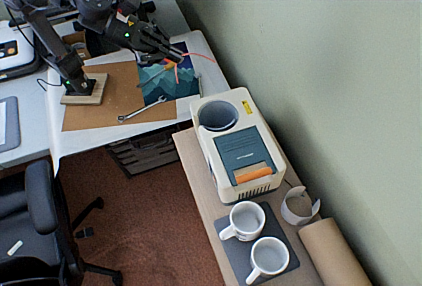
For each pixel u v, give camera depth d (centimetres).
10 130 124.5
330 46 57.4
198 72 117.8
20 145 121.3
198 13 152.6
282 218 82.5
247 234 71.7
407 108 44.7
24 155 119.0
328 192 80.2
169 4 159.2
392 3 40.9
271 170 71.6
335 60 57.4
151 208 180.7
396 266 61.7
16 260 94.5
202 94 111.4
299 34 66.6
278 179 76.4
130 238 172.8
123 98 113.8
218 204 85.7
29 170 111.7
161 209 180.0
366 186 62.1
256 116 80.3
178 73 118.1
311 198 93.2
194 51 123.6
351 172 65.8
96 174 194.5
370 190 61.2
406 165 49.0
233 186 71.9
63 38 141.0
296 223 79.6
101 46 137.0
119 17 61.3
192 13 166.4
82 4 55.3
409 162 48.1
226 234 78.2
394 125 48.5
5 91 136.4
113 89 116.4
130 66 121.8
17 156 118.8
